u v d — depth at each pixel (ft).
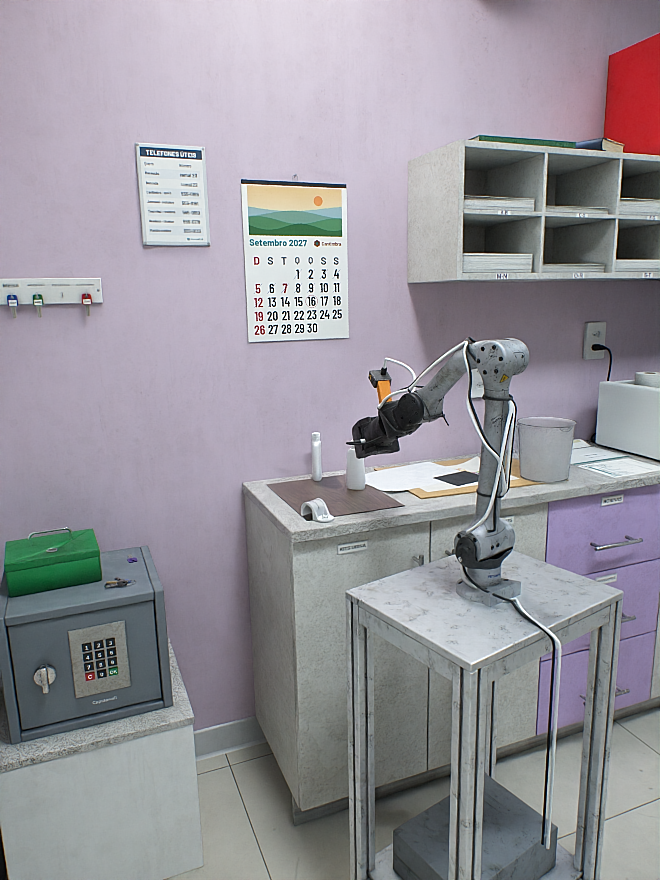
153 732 4.860
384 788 5.946
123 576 5.118
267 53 5.485
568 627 3.833
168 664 5.003
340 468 6.504
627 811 5.747
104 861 4.930
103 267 5.332
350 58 5.753
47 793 4.658
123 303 5.443
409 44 5.927
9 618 4.496
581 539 5.998
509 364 3.652
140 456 5.742
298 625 5.053
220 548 6.191
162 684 5.020
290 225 5.825
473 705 3.413
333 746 5.403
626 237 7.047
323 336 6.147
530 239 5.949
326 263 6.020
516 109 6.461
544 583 4.260
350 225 6.052
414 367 6.596
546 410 7.335
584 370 7.428
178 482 5.915
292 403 6.179
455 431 6.932
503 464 3.907
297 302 5.988
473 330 6.772
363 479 5.758
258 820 5.726
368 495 5.620
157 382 5.673
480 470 3.952
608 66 6.727
